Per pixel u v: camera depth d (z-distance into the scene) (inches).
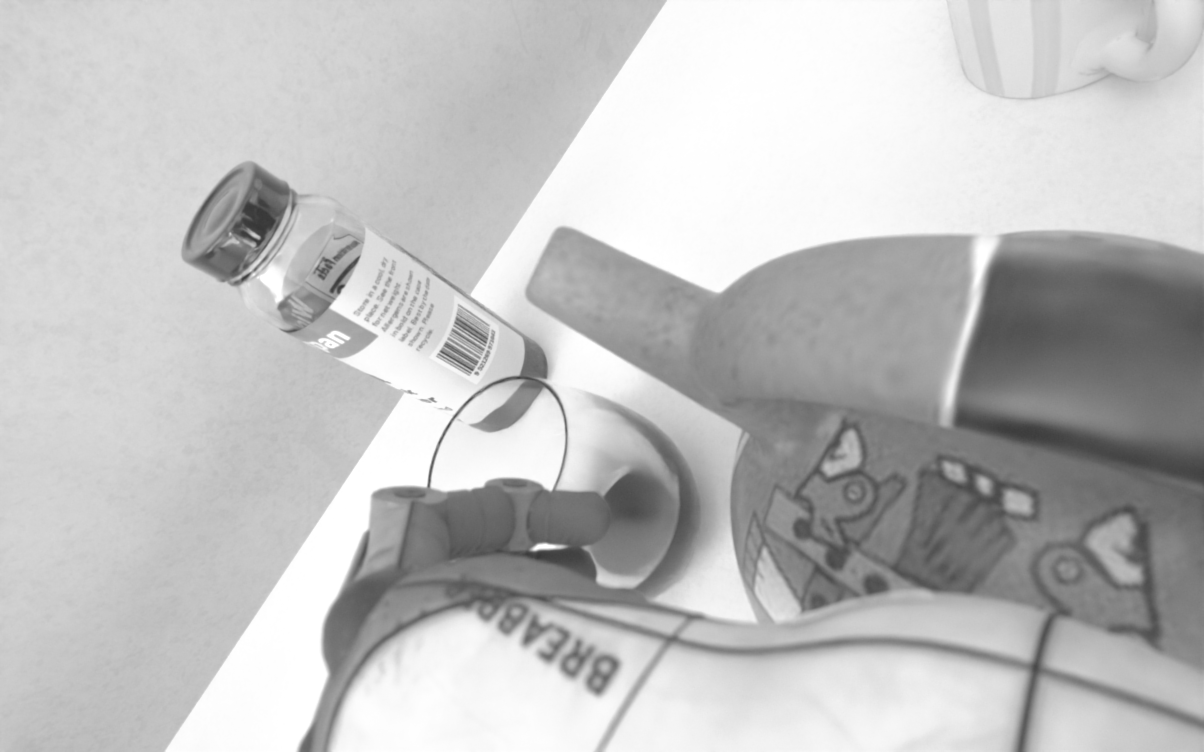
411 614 3.31
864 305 4.47
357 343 12.20
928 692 2.26
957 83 12.80
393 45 18.76
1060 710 2.13
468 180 21.85
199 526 20.57
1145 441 3.43
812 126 14.41
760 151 14.97
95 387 17.34
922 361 4.09
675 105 17.36
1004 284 3.96
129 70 15.32
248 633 18.26
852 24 15.00
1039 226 10.79
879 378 4.29
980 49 11.49
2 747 19.36
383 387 22.82
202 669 22.57
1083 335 3.62
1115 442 3.50
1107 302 3.63
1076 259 3.86
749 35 16.86
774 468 7.22
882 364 4.27
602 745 2.60
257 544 22.07
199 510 20.37
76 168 15.40
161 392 18.40
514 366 14.64
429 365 13.19
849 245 4.97
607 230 16.81
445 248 22.28
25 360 16.18
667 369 6.68
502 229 23.42
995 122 12.00
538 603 3.14
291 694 16.24
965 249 4.27
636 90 18.61
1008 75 11.57
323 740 3.39
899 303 4.30
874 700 2.30
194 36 15.84
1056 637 2.41
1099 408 3.52
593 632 2.95
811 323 4.75
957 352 3.96
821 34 15.42
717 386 5.76
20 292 15.62
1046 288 3.82
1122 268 3.71
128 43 15.13
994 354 3.84
